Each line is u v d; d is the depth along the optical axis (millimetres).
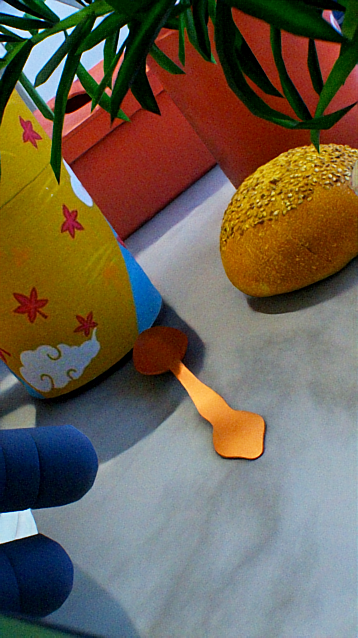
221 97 387
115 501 301
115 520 292
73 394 387
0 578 143
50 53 1799
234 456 279
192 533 262
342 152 346
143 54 78
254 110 84
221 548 249
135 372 372
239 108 388
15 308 367
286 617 214
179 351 359
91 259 373
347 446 253
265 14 56
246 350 332
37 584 146
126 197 515
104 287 376
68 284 367
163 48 383
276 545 237
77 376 381
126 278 386
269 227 334
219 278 399
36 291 364
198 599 238
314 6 102
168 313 401
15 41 144
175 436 312
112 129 500
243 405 302
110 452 330
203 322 373
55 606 150
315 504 241
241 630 219
